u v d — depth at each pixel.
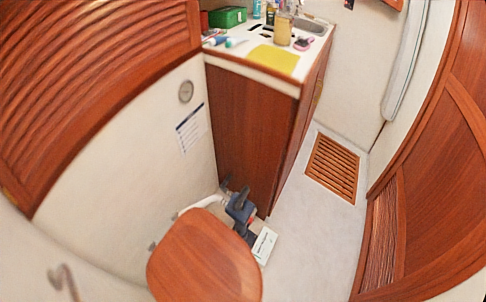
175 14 0.382
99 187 0.357
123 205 0.456
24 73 0.099
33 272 0.093
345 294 0.730
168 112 0.518
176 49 0.429
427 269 0.233
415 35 0.533
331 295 0.747
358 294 0.627
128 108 0.381
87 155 0.303
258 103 0.527
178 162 0.651
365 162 1.329
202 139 0.744
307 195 1.175
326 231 1.002
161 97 0.471
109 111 0.329
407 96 0.749
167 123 0.531
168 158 0.592
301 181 1.248
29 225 0.141
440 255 0.194
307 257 0.915
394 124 0.917
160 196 0.616
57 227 0.235
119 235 0.464
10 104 0.081
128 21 0.276
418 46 0.552
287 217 1.086
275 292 0.808
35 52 0.109
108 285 0.375
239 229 0.758
